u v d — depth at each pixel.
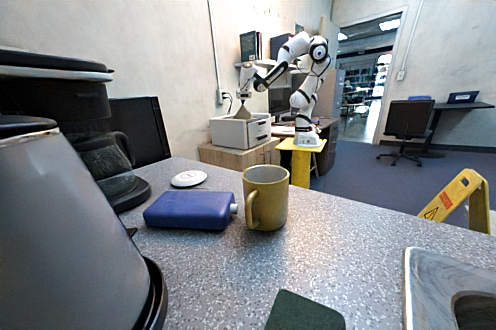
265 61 1.793
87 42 1.015
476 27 2.696
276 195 0.306
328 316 0.178
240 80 1.330
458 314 0.235
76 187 0.147
